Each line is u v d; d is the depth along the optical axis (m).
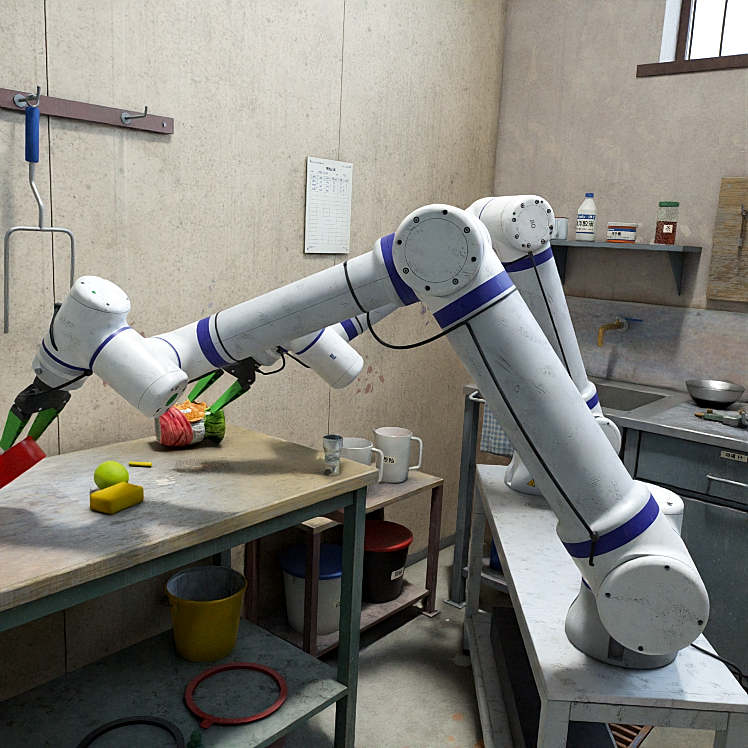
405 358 2.884
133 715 1.760
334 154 2.417
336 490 1.720
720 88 2.563
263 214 2.229
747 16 2.641
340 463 1.859
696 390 2.478
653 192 2.747
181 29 1.923
